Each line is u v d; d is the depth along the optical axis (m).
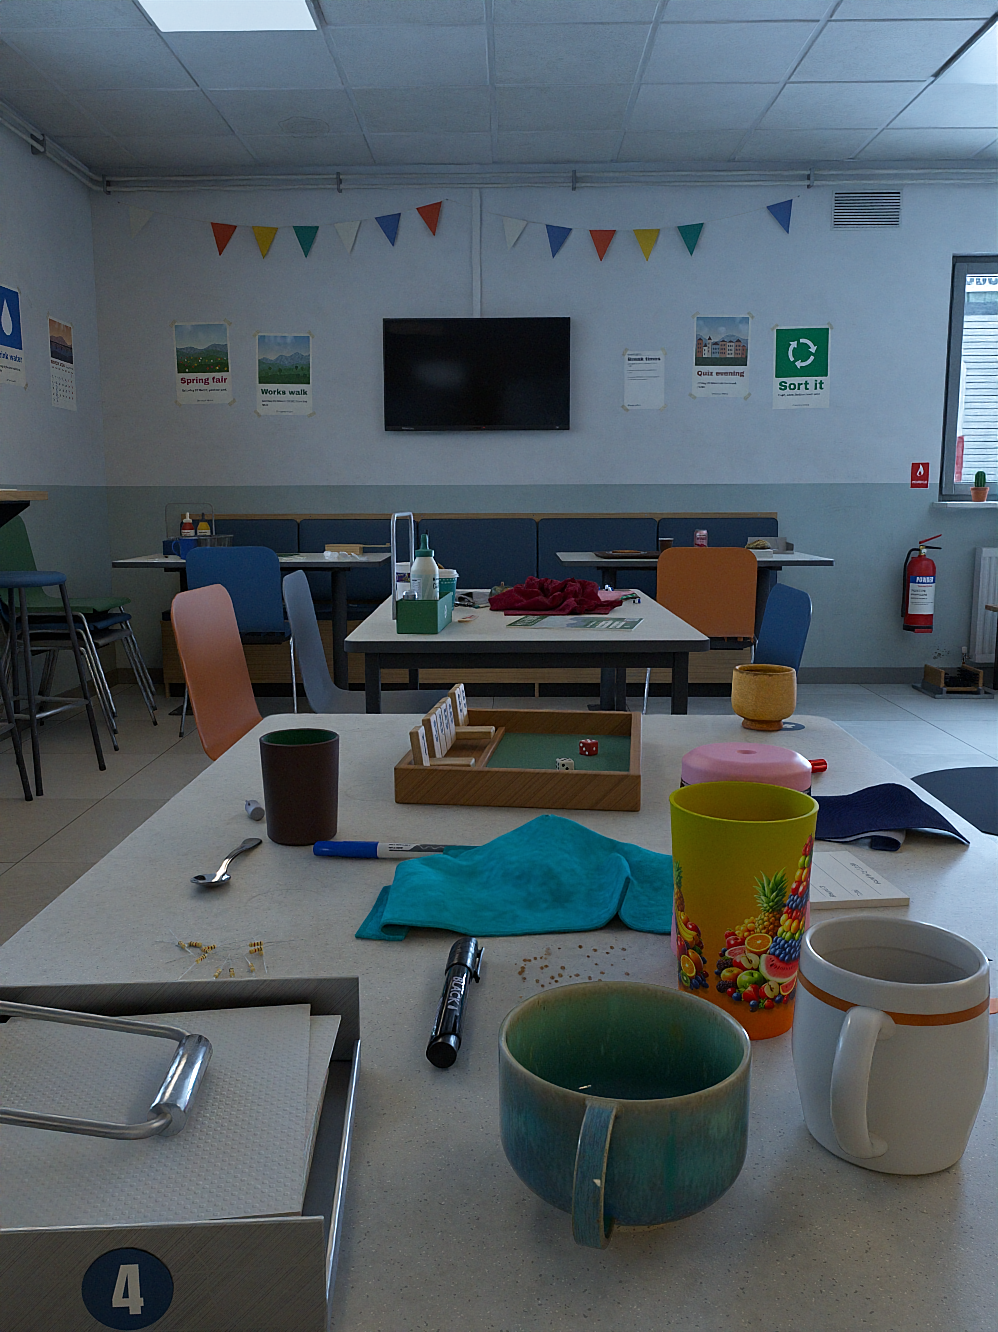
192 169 5.665
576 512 5.895
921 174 5.602
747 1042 0.453
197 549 4.609
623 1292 0.410
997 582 5.801
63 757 4.384
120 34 4.028
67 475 5.401
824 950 0.529
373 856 0.894
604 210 5.657
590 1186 0.385
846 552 5.900
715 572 4.428
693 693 5.628
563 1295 0.409
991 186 5.604
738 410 5.798
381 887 0.833
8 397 4.766
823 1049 0.482
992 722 4.981
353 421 5.844
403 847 0.891
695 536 5.330
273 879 0.851
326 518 5.913
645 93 4.644
